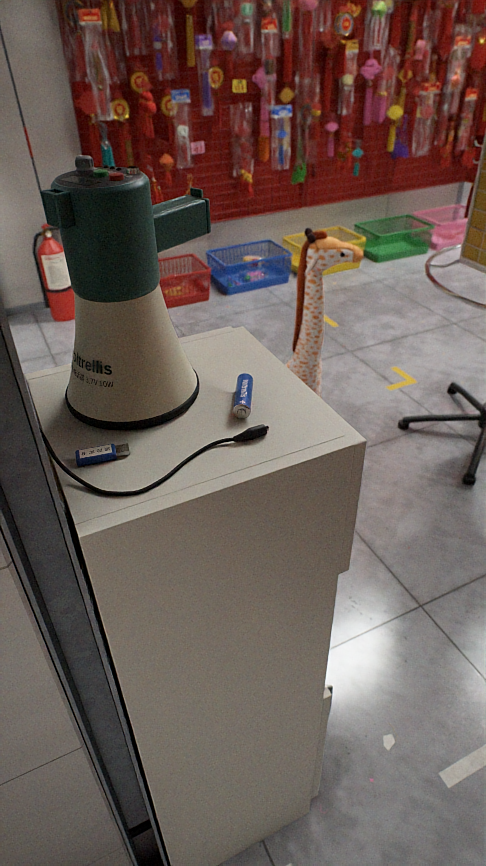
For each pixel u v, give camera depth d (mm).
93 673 657
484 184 1560
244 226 3208
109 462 539
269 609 646
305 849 1044
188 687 659
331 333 2678
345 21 2660
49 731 579
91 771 656
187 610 579
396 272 3266
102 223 483
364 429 2070
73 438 570
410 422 2048
